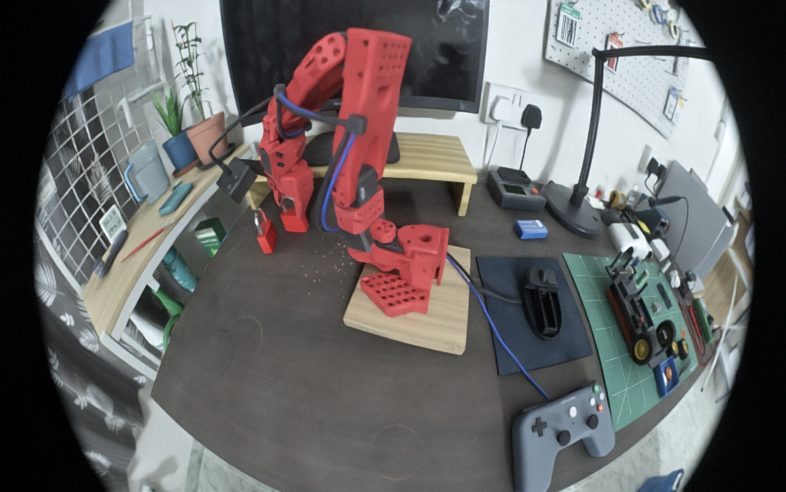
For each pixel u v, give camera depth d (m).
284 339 0.238
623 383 0.155
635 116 0.293
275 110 0.176
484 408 0.185
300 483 0.131
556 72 0.319
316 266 0.316
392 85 0.143
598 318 0.231
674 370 0.113
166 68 0.288
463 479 0.137
